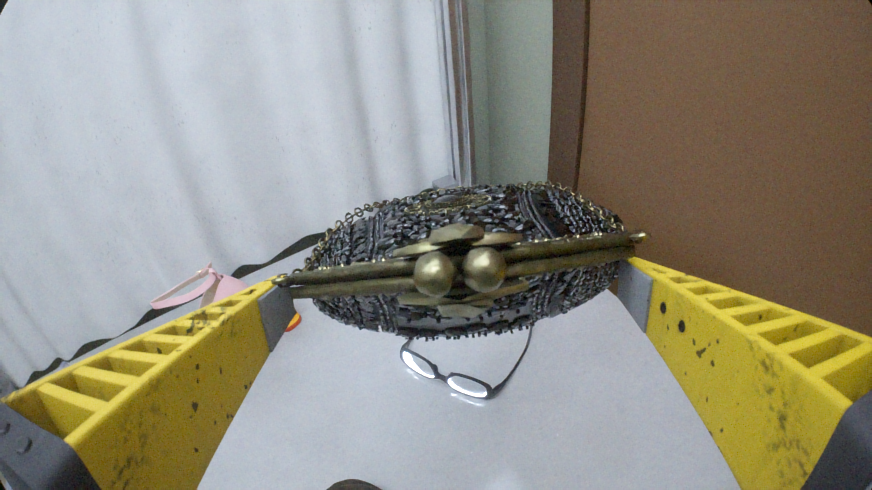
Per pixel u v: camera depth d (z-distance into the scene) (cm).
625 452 40.7
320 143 67.0
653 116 52.3
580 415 45.6
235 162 59.7
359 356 55.3
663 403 44.7
